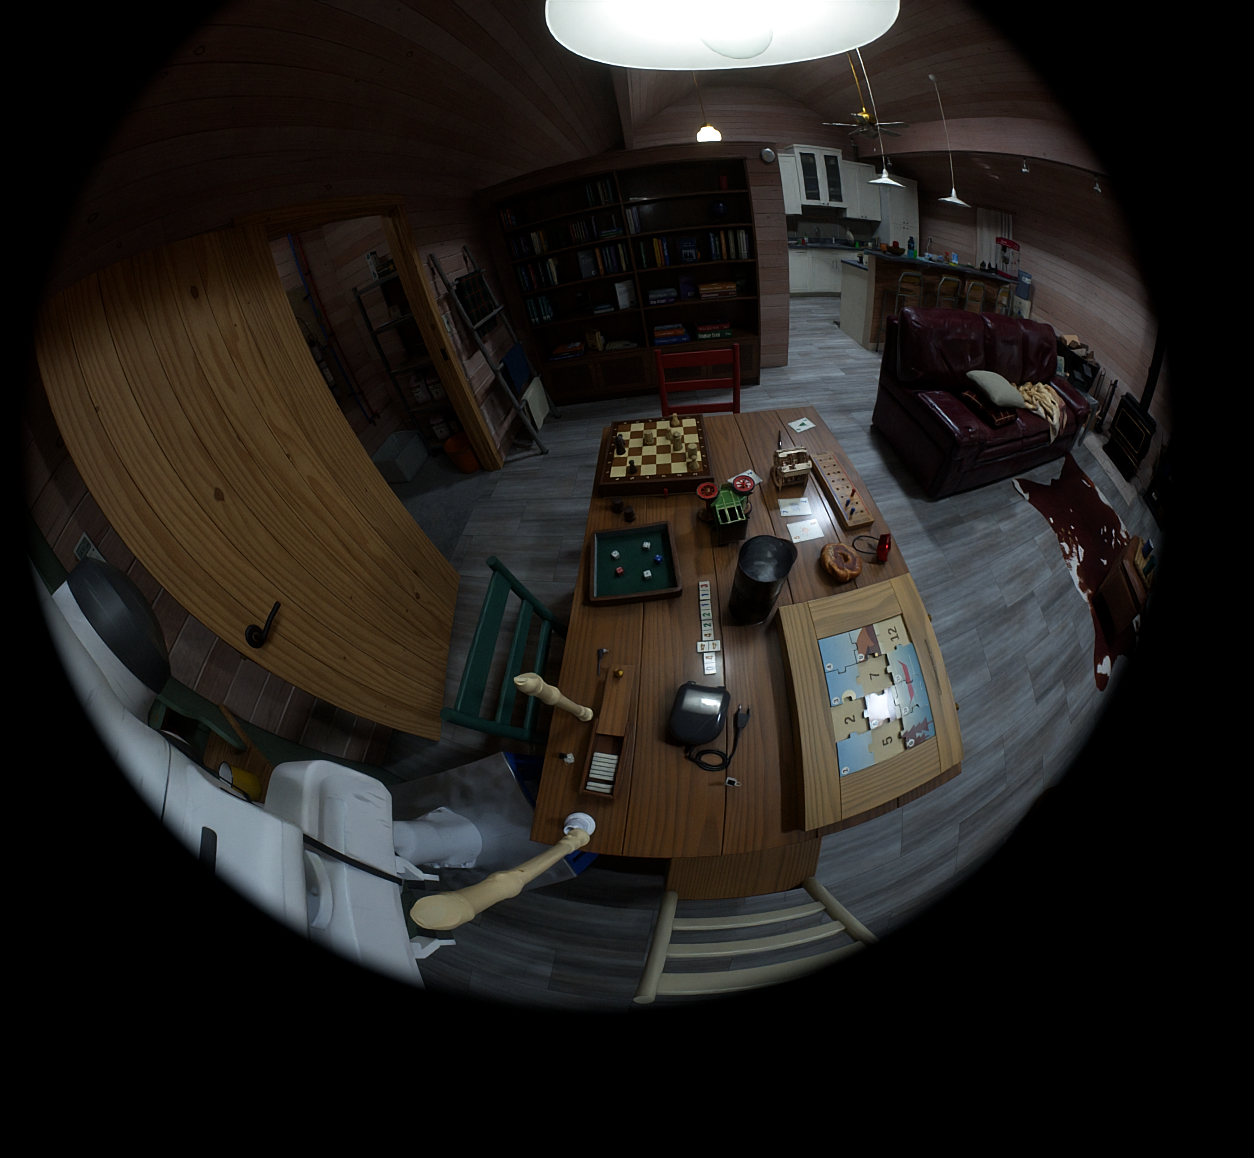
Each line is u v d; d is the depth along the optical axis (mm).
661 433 1100
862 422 1998
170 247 253
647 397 2911
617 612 693
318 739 603
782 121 3239
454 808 409
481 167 2103
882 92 1442
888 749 241
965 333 1160
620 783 367
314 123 563
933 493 1248
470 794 448
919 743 212
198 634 362
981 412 1064
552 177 2148
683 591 699
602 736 462
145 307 222
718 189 2043
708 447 991
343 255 2083
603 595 728
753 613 551
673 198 2078
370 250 2067
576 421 2834
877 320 2626
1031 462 937
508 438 2706
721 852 219
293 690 621
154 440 285
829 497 788
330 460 973
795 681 427
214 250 425
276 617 546
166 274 267
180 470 360
